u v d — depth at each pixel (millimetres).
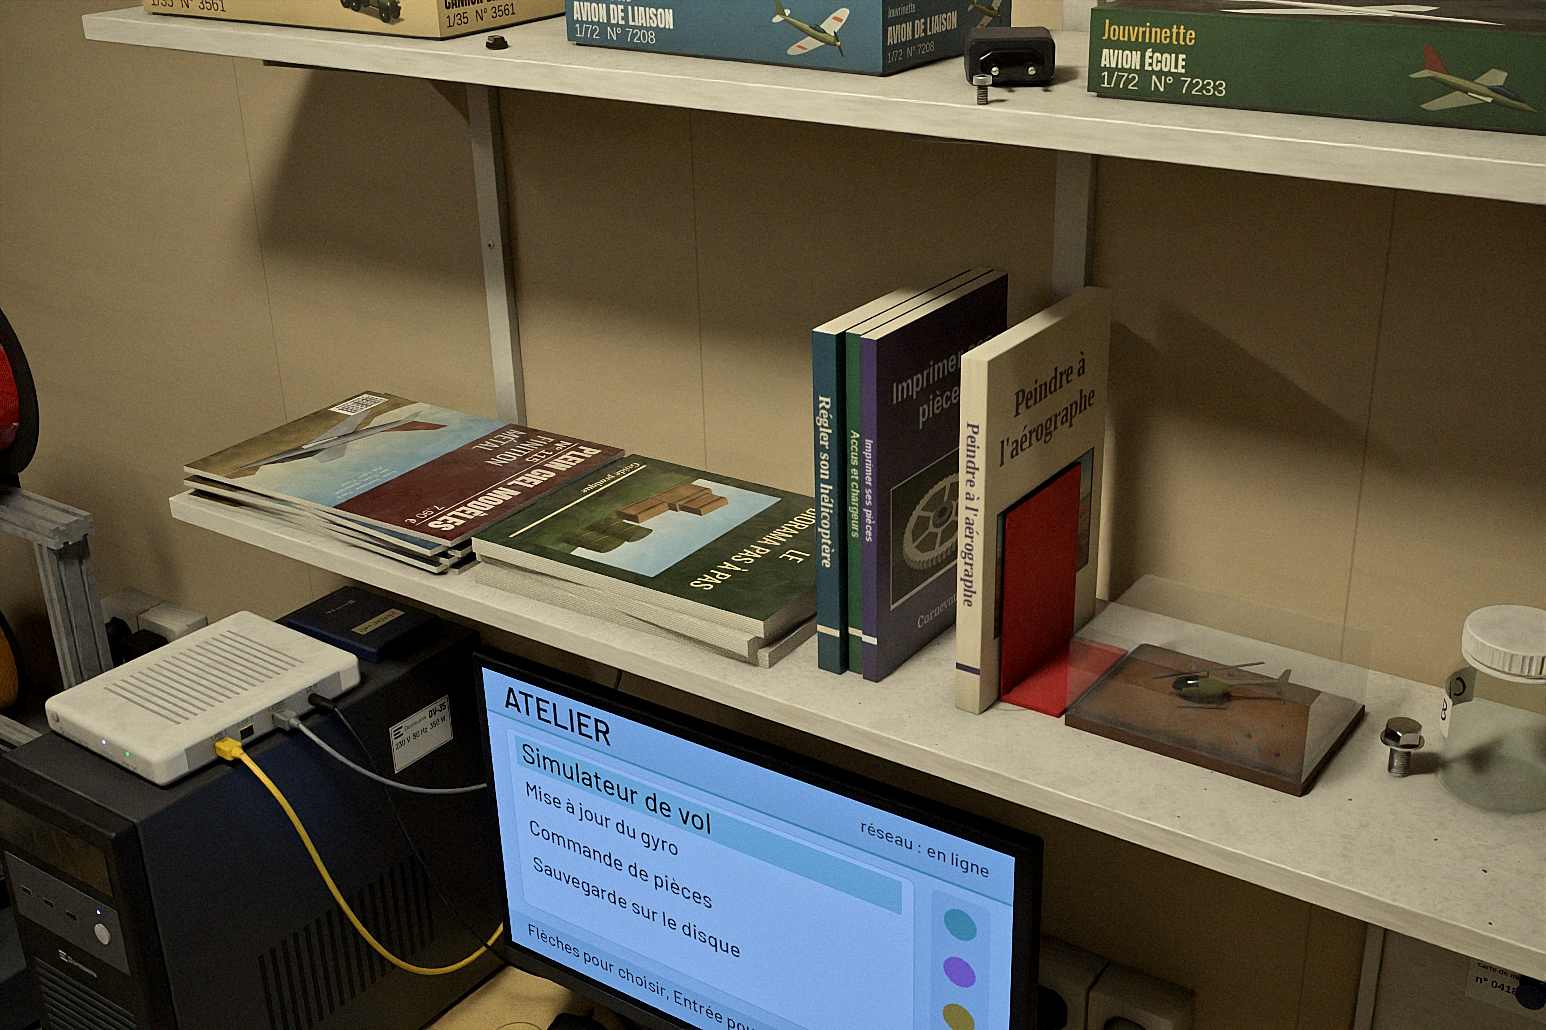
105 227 1831
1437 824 990
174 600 2006
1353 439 1119
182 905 1362
